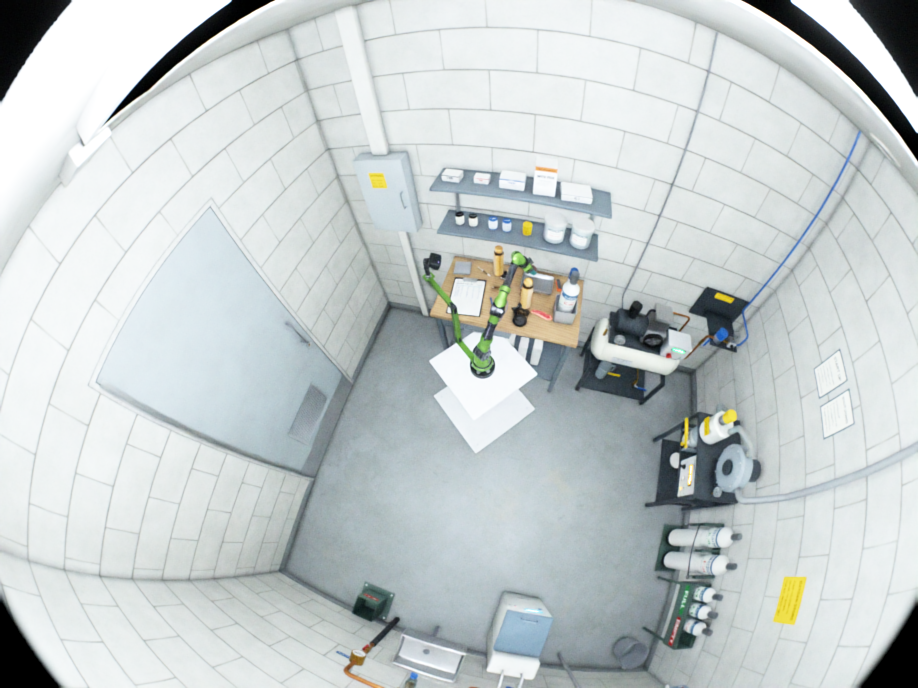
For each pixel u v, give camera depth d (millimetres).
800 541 749
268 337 1720
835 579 387
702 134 981
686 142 1060
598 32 784
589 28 782
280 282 1711
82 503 533
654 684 1100
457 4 822
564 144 1352
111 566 593
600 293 2218
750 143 866
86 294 583
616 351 2092
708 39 568
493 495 2335
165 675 325
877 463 395
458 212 1847
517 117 1299
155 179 747
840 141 467
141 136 589
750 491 1345
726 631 911
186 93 679
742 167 995
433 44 1031
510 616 1462
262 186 1346
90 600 322
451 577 2041
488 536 2181
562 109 1187
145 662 305
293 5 349
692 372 2619
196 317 1180
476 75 1146
